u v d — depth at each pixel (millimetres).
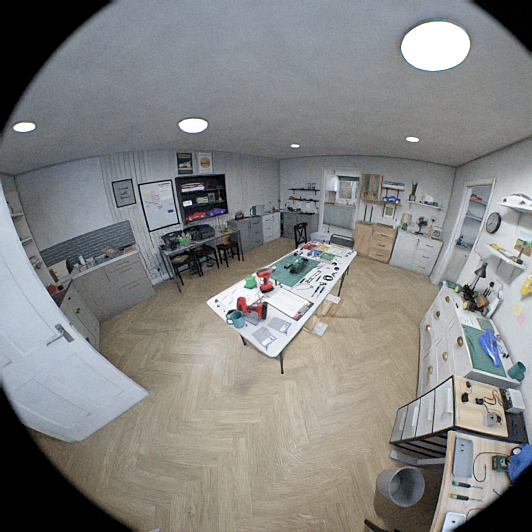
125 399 640
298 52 459
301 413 930
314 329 1751
